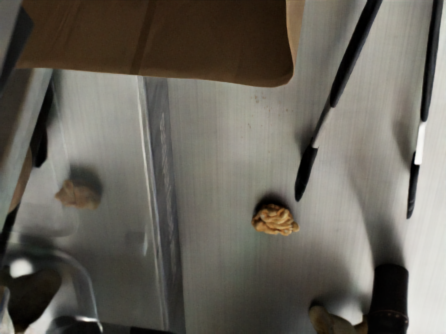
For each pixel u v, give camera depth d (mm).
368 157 689
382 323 747
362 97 647
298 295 830
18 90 401
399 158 685
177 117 689
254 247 789
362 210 733
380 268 778
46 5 368
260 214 738
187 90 668
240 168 719
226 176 728
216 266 816
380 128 666
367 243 762
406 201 718
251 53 348
